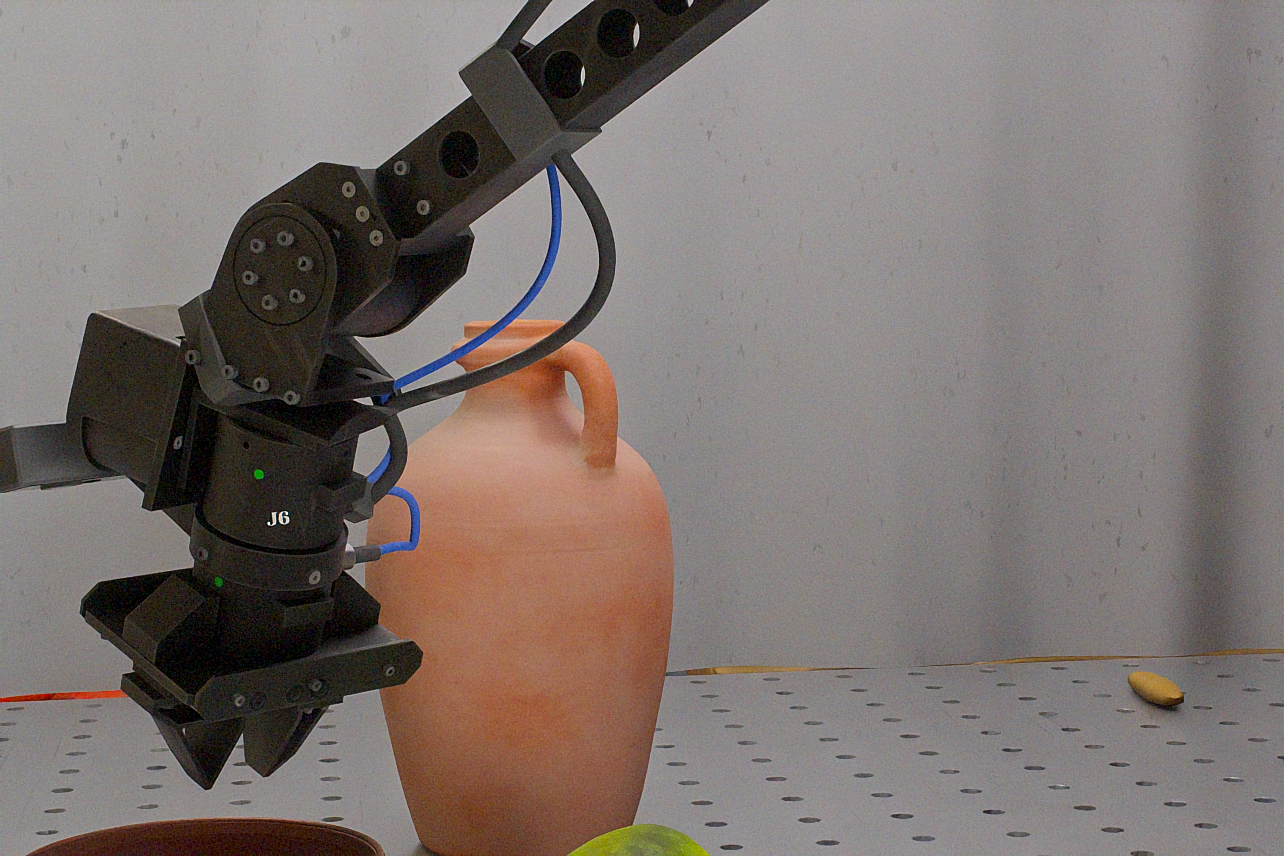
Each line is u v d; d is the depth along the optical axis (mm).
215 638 1113
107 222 1852
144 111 1847
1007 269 1920
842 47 1895
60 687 1879
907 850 1413
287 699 1105
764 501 1927
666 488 1906
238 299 1070
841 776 1586
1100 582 1956
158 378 1098
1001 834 1444
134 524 1876
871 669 1920
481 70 1029
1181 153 1923
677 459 1908
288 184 1063
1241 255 1949
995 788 1550
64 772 1635
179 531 1872
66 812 1526
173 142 1848
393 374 1879
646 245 1883
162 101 1846
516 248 1883
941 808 1504
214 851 1259
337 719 1773
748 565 1933
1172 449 1941
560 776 1378
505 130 1032
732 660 1940
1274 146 1945
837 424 1916
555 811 1384
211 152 1849
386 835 1461
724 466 1924
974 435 1923
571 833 1392
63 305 1850
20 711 1816
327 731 1735
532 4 1012
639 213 1880
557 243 1088
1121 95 1925
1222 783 1555
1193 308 1935
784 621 1932
